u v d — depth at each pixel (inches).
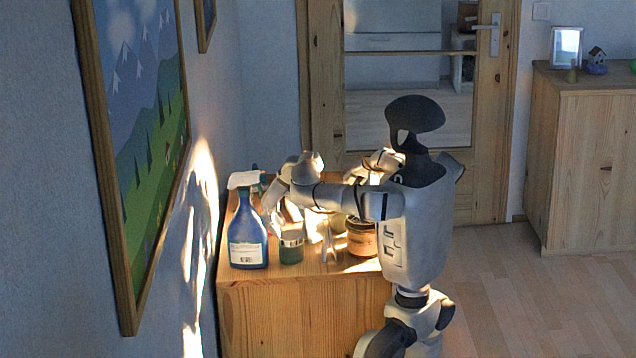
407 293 80.11
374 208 71.72
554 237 145.43
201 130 80.53
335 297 85.11
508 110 151.54
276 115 142.91
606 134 139.17
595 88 135.51
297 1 135.19
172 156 58.62
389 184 74.16
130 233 43.75
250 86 139.83
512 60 147.68
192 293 70.07
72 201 35.19
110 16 41.04
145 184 48.35
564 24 147.61
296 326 85.52
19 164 28.83
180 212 65.14
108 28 40.51
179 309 62.79
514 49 146.90
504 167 156.23
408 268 76.02
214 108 93.14
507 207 160.63
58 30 34.10
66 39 35.22
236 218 81.10
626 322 132.04
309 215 94.13
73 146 35.66
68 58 35.41
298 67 139.75
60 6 34.52
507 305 134.81
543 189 146.27
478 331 127.71
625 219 147.16
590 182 142.38
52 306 31.91
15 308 27.90
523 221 162.27
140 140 47.37
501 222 161.08
